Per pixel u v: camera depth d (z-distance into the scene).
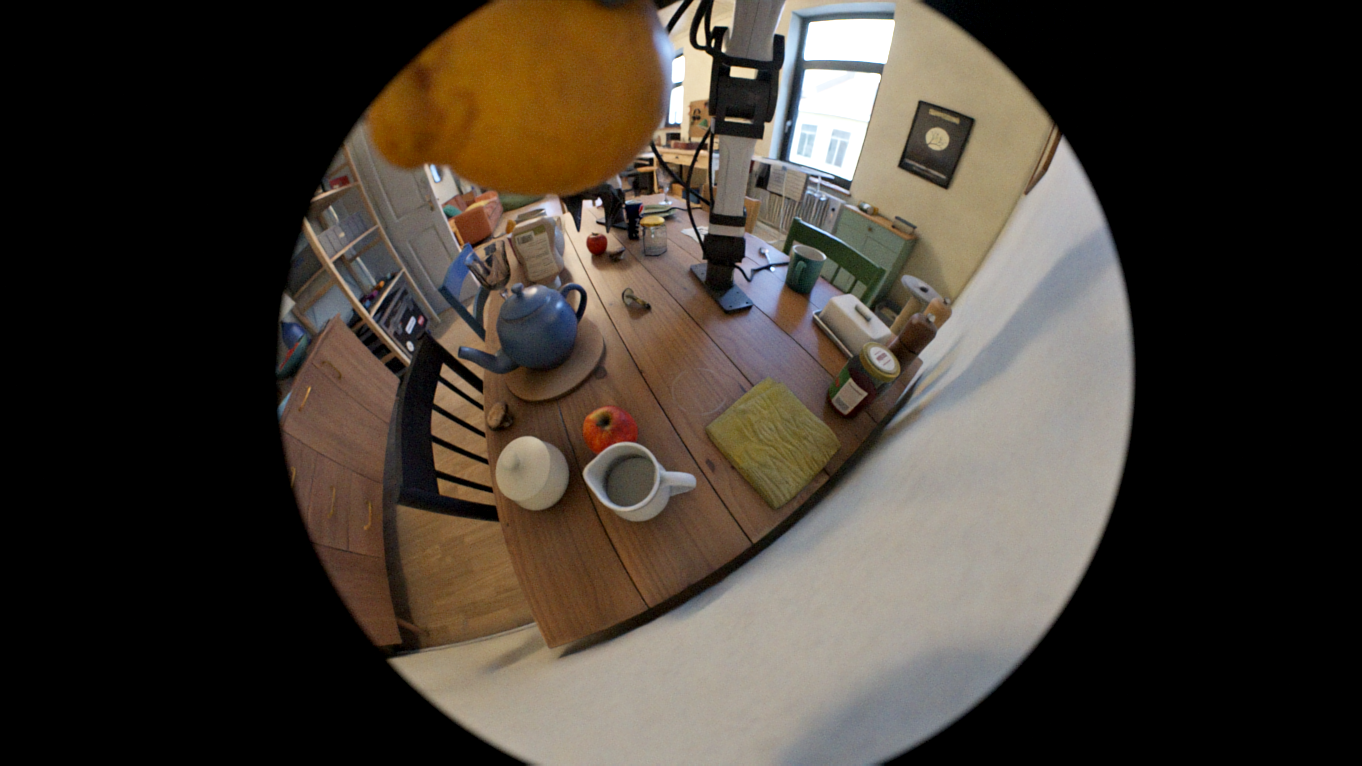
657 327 0.450
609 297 0.502
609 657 0.120
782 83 1.422
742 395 0.370
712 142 0.296
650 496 0.189
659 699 0.053
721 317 0.478
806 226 0.680
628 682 0.074
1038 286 0.093
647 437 0.320
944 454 0.110
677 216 0.858
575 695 0.064
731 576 0.221
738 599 0.146
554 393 0.338
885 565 0.073
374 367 0.674
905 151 1.066
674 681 0.066
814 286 0.587
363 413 0.530
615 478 0.249
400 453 0.169
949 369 0.252
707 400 0.361
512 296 0.287
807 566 0.132
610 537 0.237
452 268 0.473
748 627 0.096
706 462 0.304
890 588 0.057
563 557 0.213
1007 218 0.705
